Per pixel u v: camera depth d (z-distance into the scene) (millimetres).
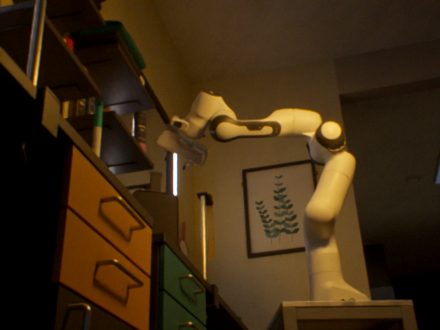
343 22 3547
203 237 2166
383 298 6365
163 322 1486
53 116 1016
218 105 2063
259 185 3524
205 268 2111
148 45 3081
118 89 2145
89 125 1865
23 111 1007
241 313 3200
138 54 2128
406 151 4999
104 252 1179
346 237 3268
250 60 3811
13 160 1118
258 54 3762
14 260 1018
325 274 1824
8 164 1116
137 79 2100
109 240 1213
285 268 3262
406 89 3703
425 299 7944
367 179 5433
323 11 3456
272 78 3877
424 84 3668
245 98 3851
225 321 2399
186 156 2141
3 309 980
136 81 2108
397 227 6534
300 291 3185
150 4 3238
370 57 3783
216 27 3525
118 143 1969
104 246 1183
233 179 3593
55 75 1638
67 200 1055
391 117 4510
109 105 2228
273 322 1761
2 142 1098
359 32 3634
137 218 1287
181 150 2132
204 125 2081
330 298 1766
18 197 1077
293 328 1584
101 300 1135
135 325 1293
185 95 3748
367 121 4541
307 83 3799
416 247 7142
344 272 3181
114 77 2082
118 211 1283
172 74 3493
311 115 2081
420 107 4412
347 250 3233
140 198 1903
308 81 3804
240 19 3476
